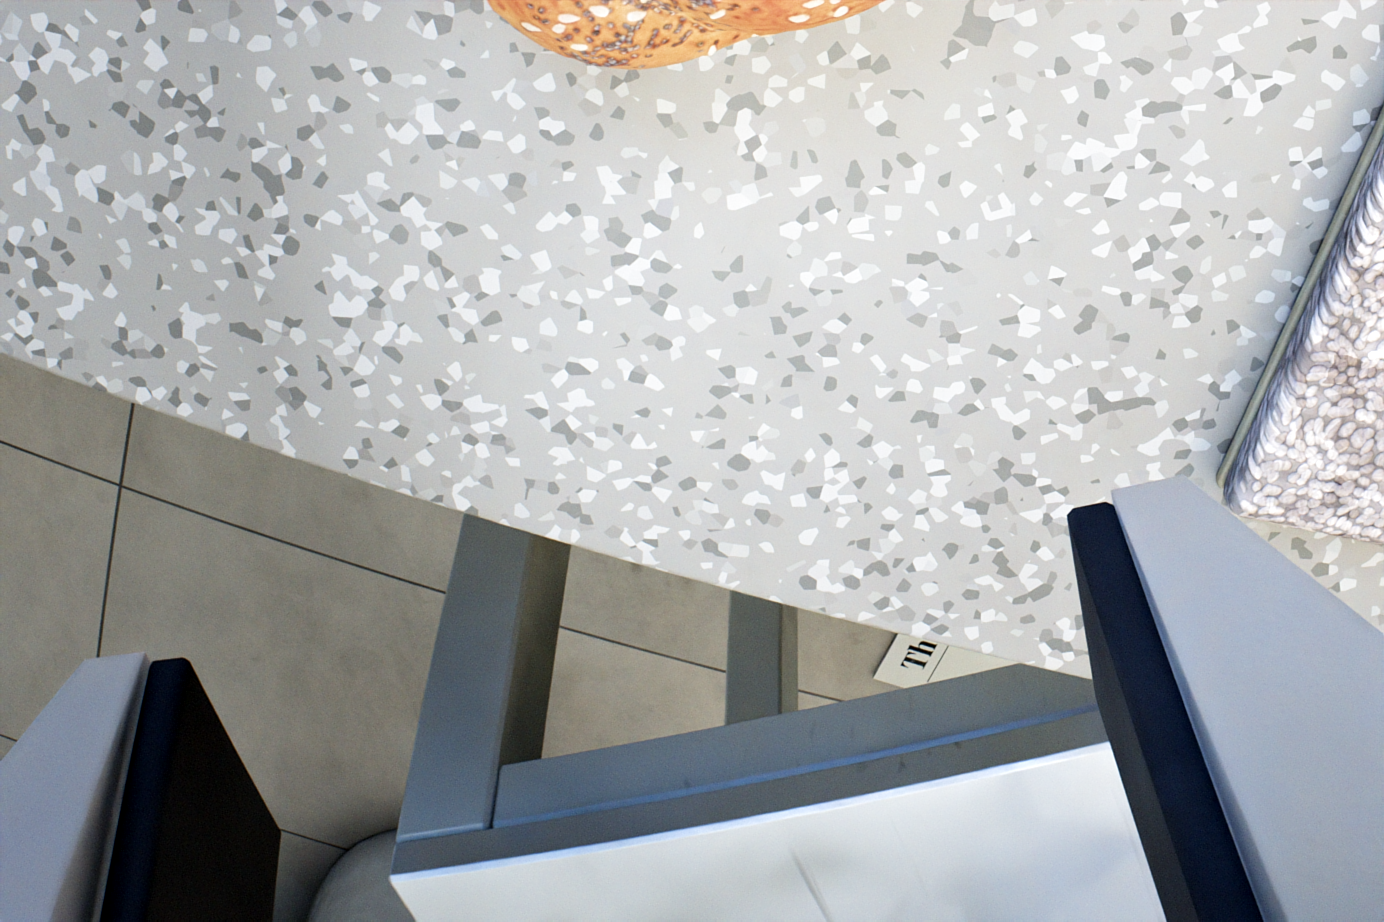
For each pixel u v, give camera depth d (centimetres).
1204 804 6.6
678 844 48.7
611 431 26.4
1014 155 25.8
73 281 24.1
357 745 137.1
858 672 141.3
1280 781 6.3
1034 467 27.8
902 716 52.0
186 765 7.0
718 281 25.8
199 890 6.7
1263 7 25.6
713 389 26.4
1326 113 26.4
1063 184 26.1
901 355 26.7
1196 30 25.6
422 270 25.0
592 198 25.0
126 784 6.7
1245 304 27.3
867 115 25.2
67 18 22.7
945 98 25.3
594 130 24.7
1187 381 27.6
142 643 130.5
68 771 6.5
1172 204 26.5
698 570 27.6
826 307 26.2
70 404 122.0
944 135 25.5
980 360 26.9
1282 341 27.4
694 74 24.6
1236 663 6.9
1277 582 7.4
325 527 129.1
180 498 126.3
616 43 21.8
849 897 50.4
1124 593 7.6
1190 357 27.5
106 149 23.5
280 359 25.1
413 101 24.1
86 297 24.3
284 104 23.8
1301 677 6.8
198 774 7.1
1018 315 26.8
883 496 27.6
